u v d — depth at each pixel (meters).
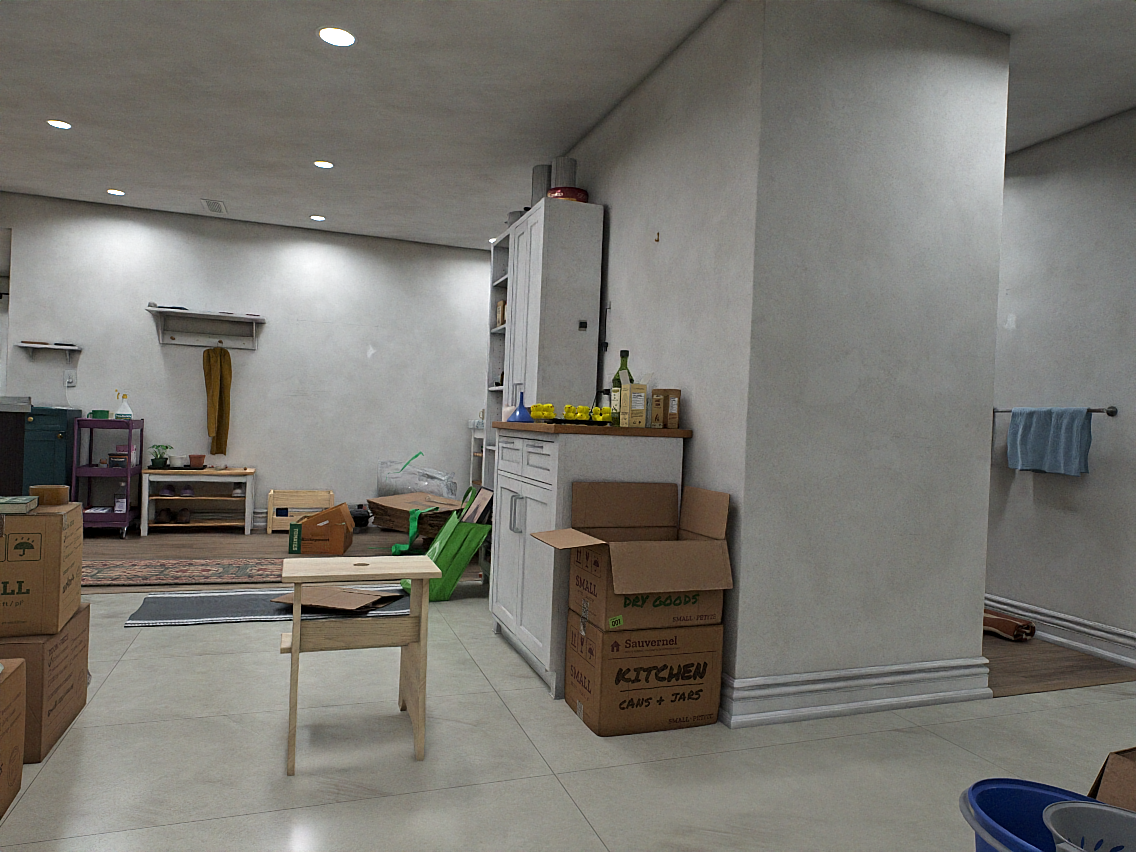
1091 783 2.012
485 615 3.474
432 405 6.231
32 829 1.587
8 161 4.520
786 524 2.360
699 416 2.573
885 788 1.934
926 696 2.547
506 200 4.891
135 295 5.463
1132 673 3.004
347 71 3.142
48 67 3.223
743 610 2.312
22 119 3.834
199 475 5.326
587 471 2.481
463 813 1.724
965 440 2.612
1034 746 2.241
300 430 5.877
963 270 2.592
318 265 5.897
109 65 3.180
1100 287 3.284
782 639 2.364
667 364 2.811
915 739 2.256
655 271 2.936
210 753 1.971
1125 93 3.046
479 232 5.759
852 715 2.428
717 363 2.476
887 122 2.464
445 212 5.238
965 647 2.633
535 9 2.609
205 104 3.547
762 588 2.334
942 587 2.590
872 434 2.470
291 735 1.872
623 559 2.157
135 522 5.481
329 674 2.604
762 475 2.325
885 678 2.493
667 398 2.617
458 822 1.685
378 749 2.036
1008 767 2.089
